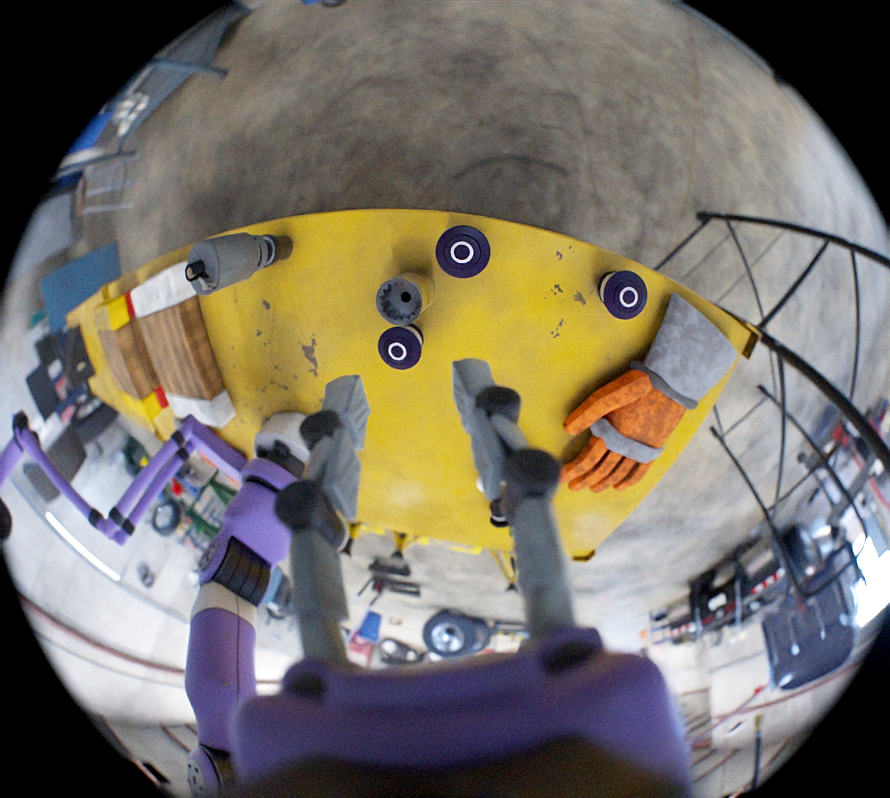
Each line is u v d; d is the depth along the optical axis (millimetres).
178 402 294
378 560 2984
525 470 56
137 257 844
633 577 2746
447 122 605
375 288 212
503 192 781
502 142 644
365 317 230
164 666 2258
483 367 89
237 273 133
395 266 199
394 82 467
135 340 224
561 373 240
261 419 338
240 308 230
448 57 376
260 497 240
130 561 2647
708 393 218
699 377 186
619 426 239
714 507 1729
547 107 505
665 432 232
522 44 288
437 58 380
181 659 3131
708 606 2292
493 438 65
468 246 149
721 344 160
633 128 466
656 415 221
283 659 9666
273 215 857
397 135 648
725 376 201
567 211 785
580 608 3714
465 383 83
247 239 130
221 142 508
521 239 174
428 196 821
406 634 8280
